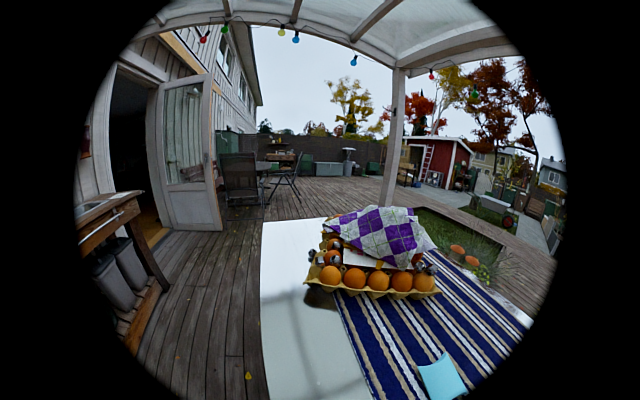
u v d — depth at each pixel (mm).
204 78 1115
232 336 619
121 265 377
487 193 3748
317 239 458
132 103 1279
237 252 1437
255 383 372
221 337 588
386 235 264
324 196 3555
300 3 459
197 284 927
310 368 128
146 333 331
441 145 5572
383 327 188
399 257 241
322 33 739
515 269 851
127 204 484
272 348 152
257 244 1621
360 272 247
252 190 1941
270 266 330
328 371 125
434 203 3499
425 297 235
